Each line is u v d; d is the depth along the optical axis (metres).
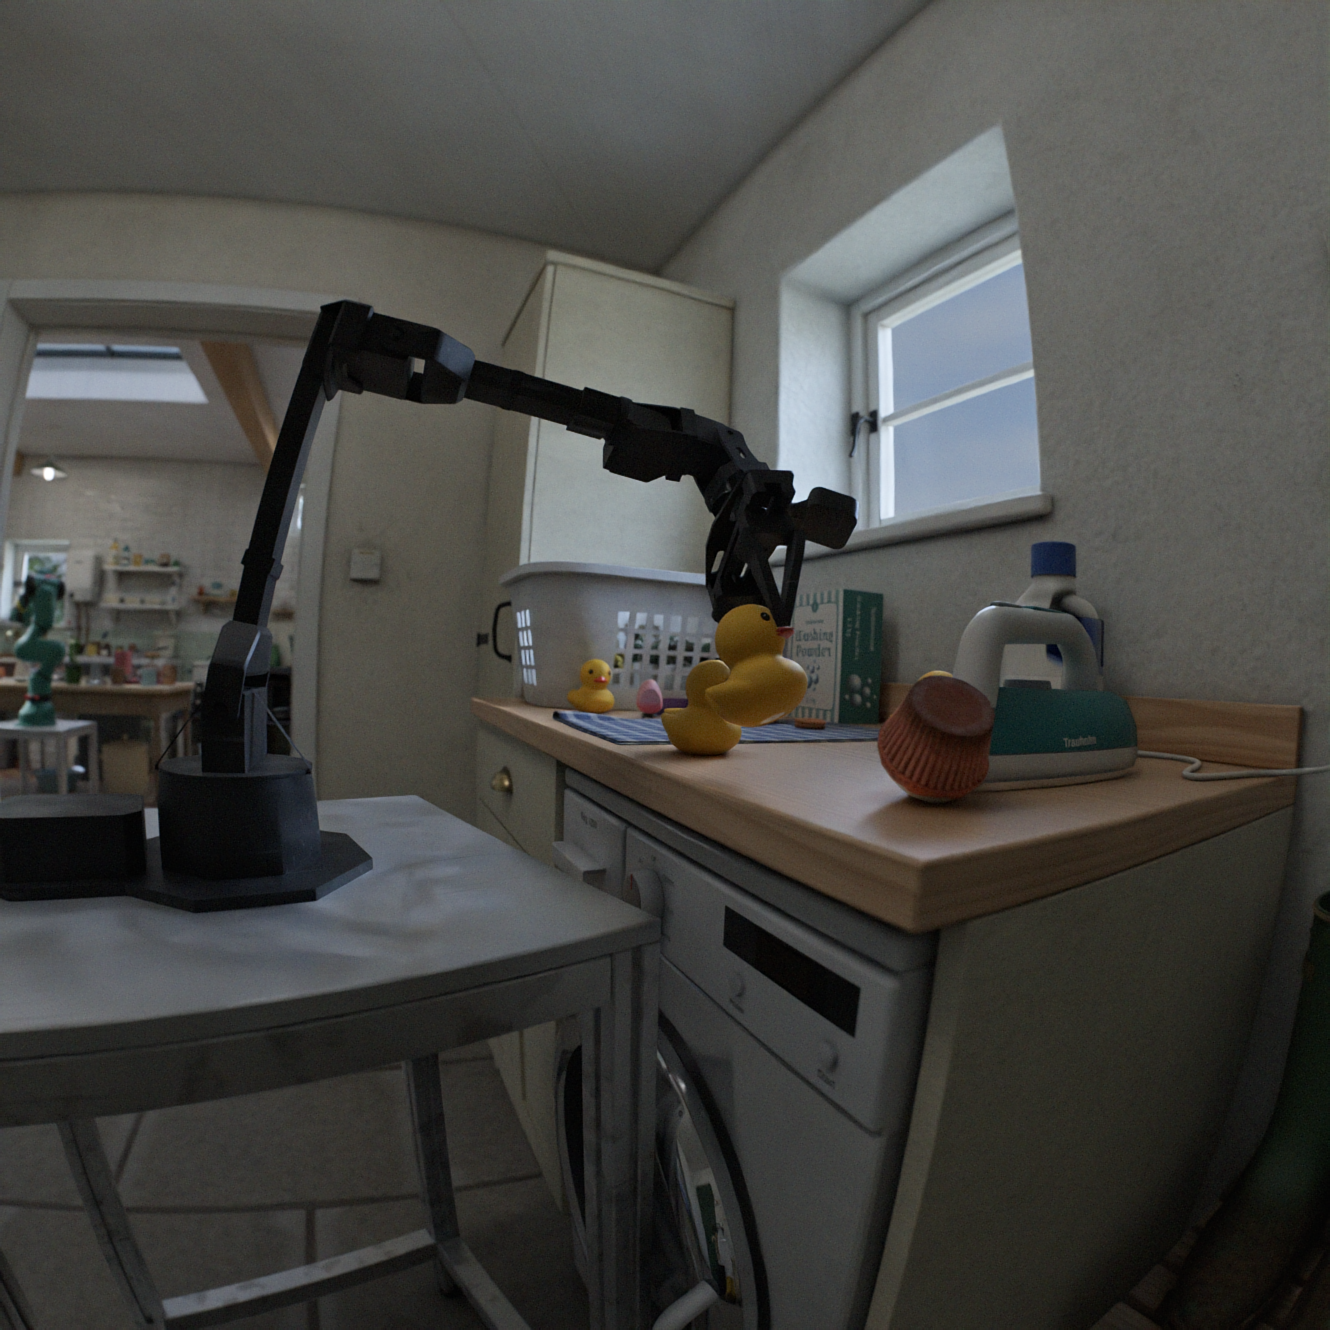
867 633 1.114
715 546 0.579
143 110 1.086
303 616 1.753
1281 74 0.465
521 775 1.056
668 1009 0.565
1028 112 0.826
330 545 1.792
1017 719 0.486
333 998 0.299
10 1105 0.185
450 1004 0.346
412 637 1.914
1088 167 0.752
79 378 3.180
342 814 0.666
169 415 3.728
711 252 1.836
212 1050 0.257
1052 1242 0.393
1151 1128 0.452
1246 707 0.612
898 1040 0.324
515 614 1.309
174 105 1.107
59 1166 0.774
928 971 0.331
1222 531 0.651
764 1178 0.417
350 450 1.800
